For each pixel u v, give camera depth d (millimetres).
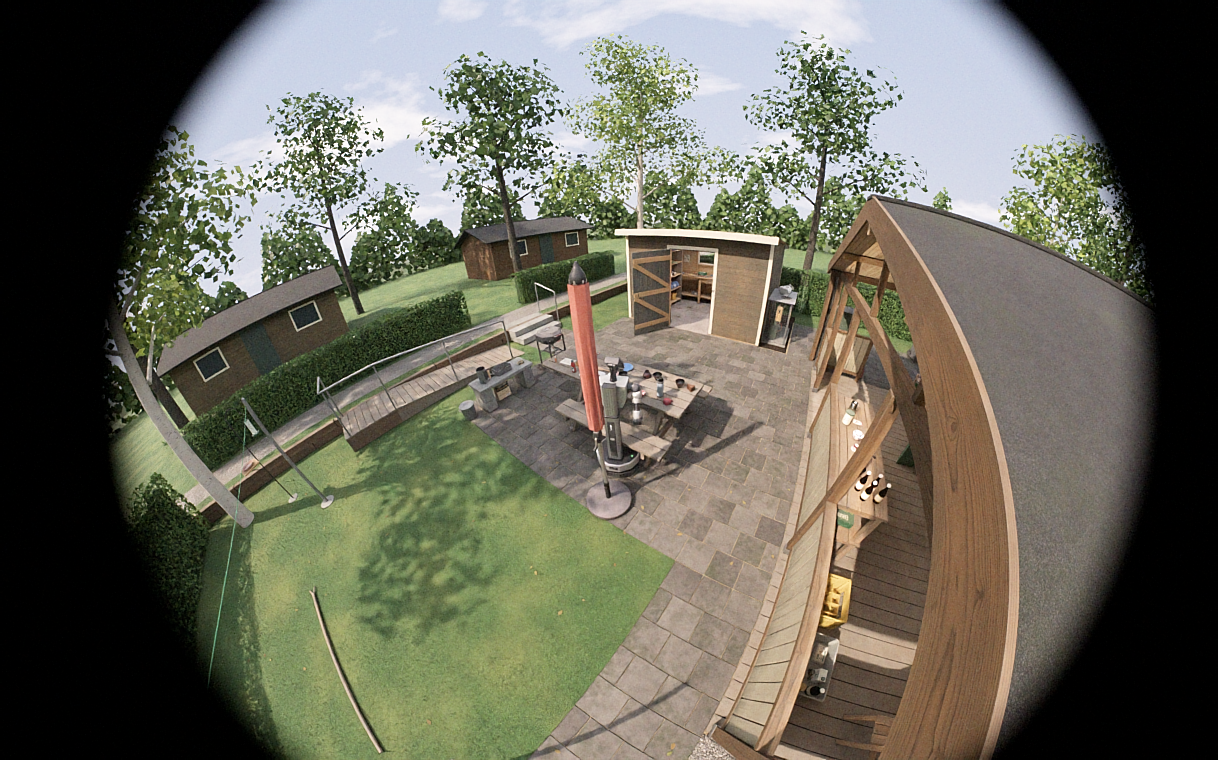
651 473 3177
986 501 237
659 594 1996
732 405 4211
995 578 156
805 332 6671
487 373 4130
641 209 7968
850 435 2324
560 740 991
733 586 1991
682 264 9016
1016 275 573
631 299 7361
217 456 2081
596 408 2091
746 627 1669
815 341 5109
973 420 332
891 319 6333
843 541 1836
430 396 4391
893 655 1125
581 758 890
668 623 1774
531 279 8368
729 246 5245
